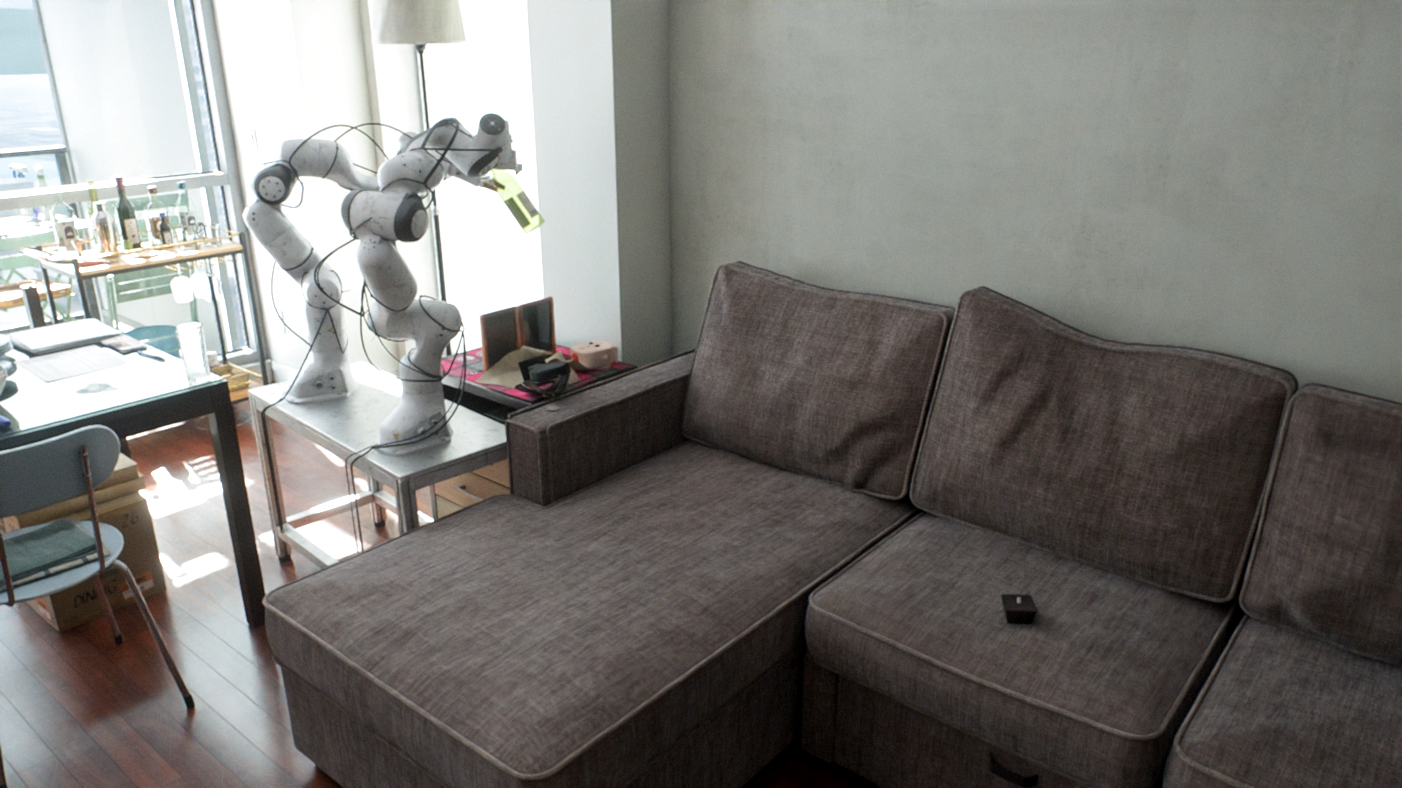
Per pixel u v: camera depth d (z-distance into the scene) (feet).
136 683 8.783
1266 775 5.451
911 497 8.332
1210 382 7.039
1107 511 7.194
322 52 13.678
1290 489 6.552
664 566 7.408
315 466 13.217
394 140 14.582
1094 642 6.492
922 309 8.469
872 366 8.463
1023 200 8.198
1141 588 7.151
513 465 8.816
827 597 7.159
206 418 14.883
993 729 6.360
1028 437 7.538
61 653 9.209
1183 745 5.711
